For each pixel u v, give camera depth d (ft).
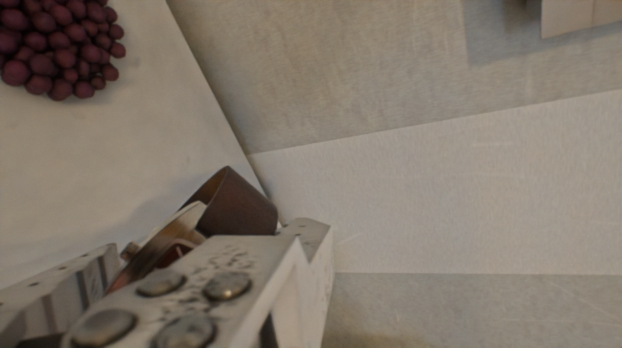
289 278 0.193
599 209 0.837
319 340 0.255
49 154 0.525
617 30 0.621
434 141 0.858
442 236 1.039
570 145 0.765
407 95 0.808
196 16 0.844
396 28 0.727
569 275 0.990
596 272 0.955
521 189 0.866
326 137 0.948
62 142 0.544
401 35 0.733
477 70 0.730
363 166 0.968
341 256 1.239
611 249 0.895
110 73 0.577
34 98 0.515
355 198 1.049
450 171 0.895
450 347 1.389
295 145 0.997
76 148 0.563
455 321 1.276
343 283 1.339
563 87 0.702
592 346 1.141
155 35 0.751
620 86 0.672
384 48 0.759
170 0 0.839
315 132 0.949
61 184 0.535
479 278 1.104
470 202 0.935
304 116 0.928
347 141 0.935
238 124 1.012
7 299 0.223
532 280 1.043
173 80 0.784
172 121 0.765
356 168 0.979
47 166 0.520
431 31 0.711
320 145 0.970
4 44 0.433
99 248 0.335
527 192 0.866
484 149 0.831
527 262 1.005
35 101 0.516
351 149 0.946
